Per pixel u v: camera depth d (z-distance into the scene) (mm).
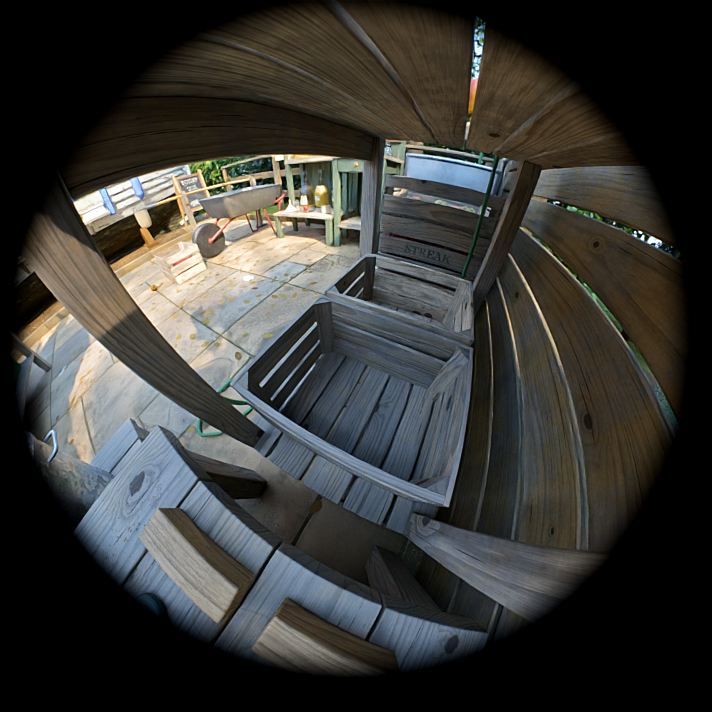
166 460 199
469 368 339
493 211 524
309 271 1440
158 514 122
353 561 358
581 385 191
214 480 282
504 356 491
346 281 593
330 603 110
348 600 113
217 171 3958
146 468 182
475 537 132
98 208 1186
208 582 88
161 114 83
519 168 327
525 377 354
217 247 1706
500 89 85
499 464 313
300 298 1184
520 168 320
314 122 245
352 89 142
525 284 480
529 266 460
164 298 1223
